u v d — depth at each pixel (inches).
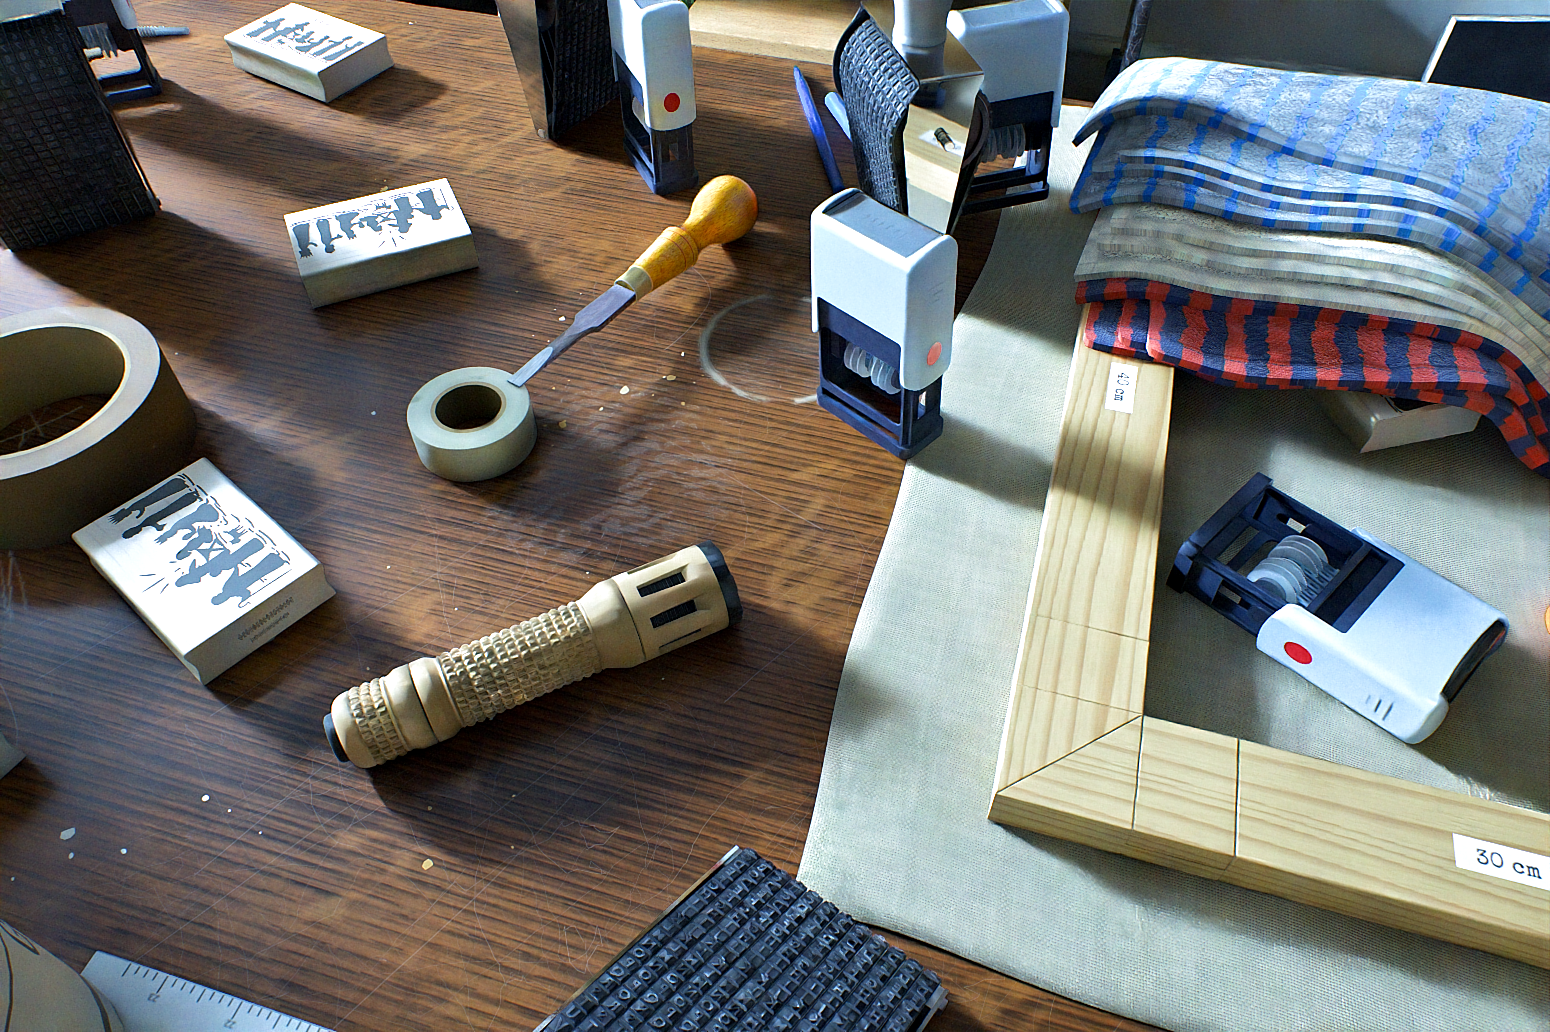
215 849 13.87
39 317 18.31
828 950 12.32
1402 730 14.55
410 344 20.19
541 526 17.35
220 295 21.11
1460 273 18.28
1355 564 15.53
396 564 16.85
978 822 14.09
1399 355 17.79
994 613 16.23
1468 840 13.18
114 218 22.33
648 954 11.67
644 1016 10.99
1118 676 14.68
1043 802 13.50
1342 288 18.40
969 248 22.13
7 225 21.91
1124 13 85.59
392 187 23.51
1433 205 18.59
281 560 15.81
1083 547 16.12
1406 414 17.67
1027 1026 12.51
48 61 19.58
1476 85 68.14
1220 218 19.73
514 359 19.92
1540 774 14.52
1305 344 18.20
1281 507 16.61
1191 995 12.71
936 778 14.49
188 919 13.30
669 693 15.37
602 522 17.40
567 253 22.00
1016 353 20.00
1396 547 17.05
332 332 20.41
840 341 18.12
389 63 26.63
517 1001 12.68
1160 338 18.44
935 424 18.26
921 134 18.38
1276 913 13.33
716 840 13.96
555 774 14.55
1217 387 19.40
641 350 20.09
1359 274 18.31
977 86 18.00
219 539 16.06
